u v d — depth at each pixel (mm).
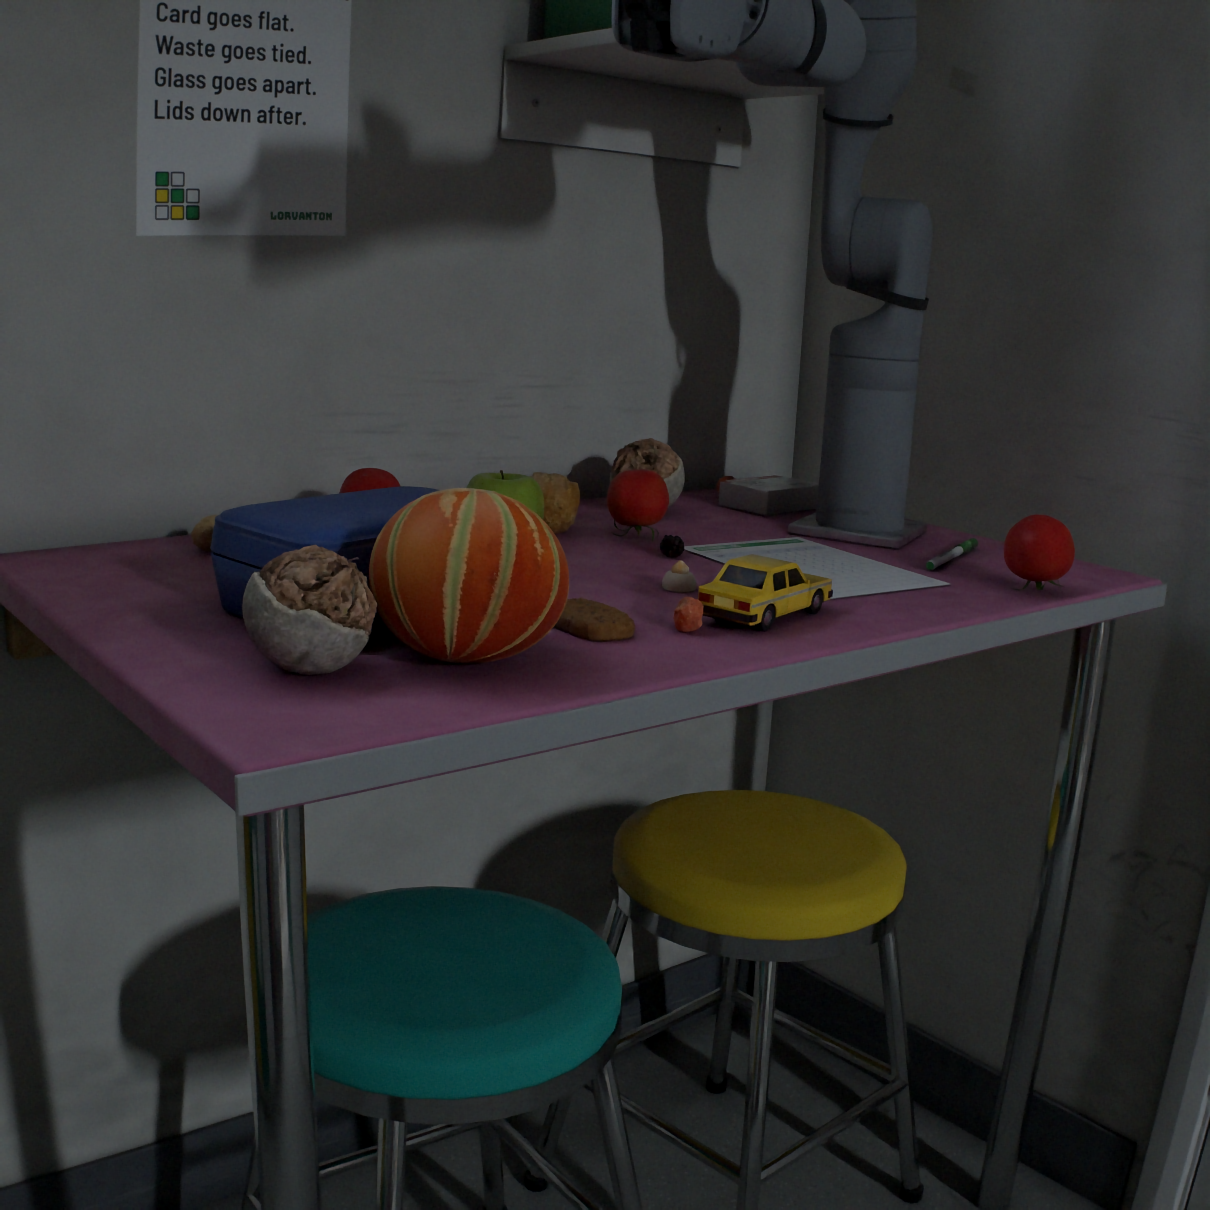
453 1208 1415
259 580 803
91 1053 1261
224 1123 1373
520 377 1424
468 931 1122
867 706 1669
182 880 1292
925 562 1276
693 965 1803
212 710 757
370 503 999
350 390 1298
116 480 1165
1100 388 1365
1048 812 1339
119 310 1131
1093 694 1289
